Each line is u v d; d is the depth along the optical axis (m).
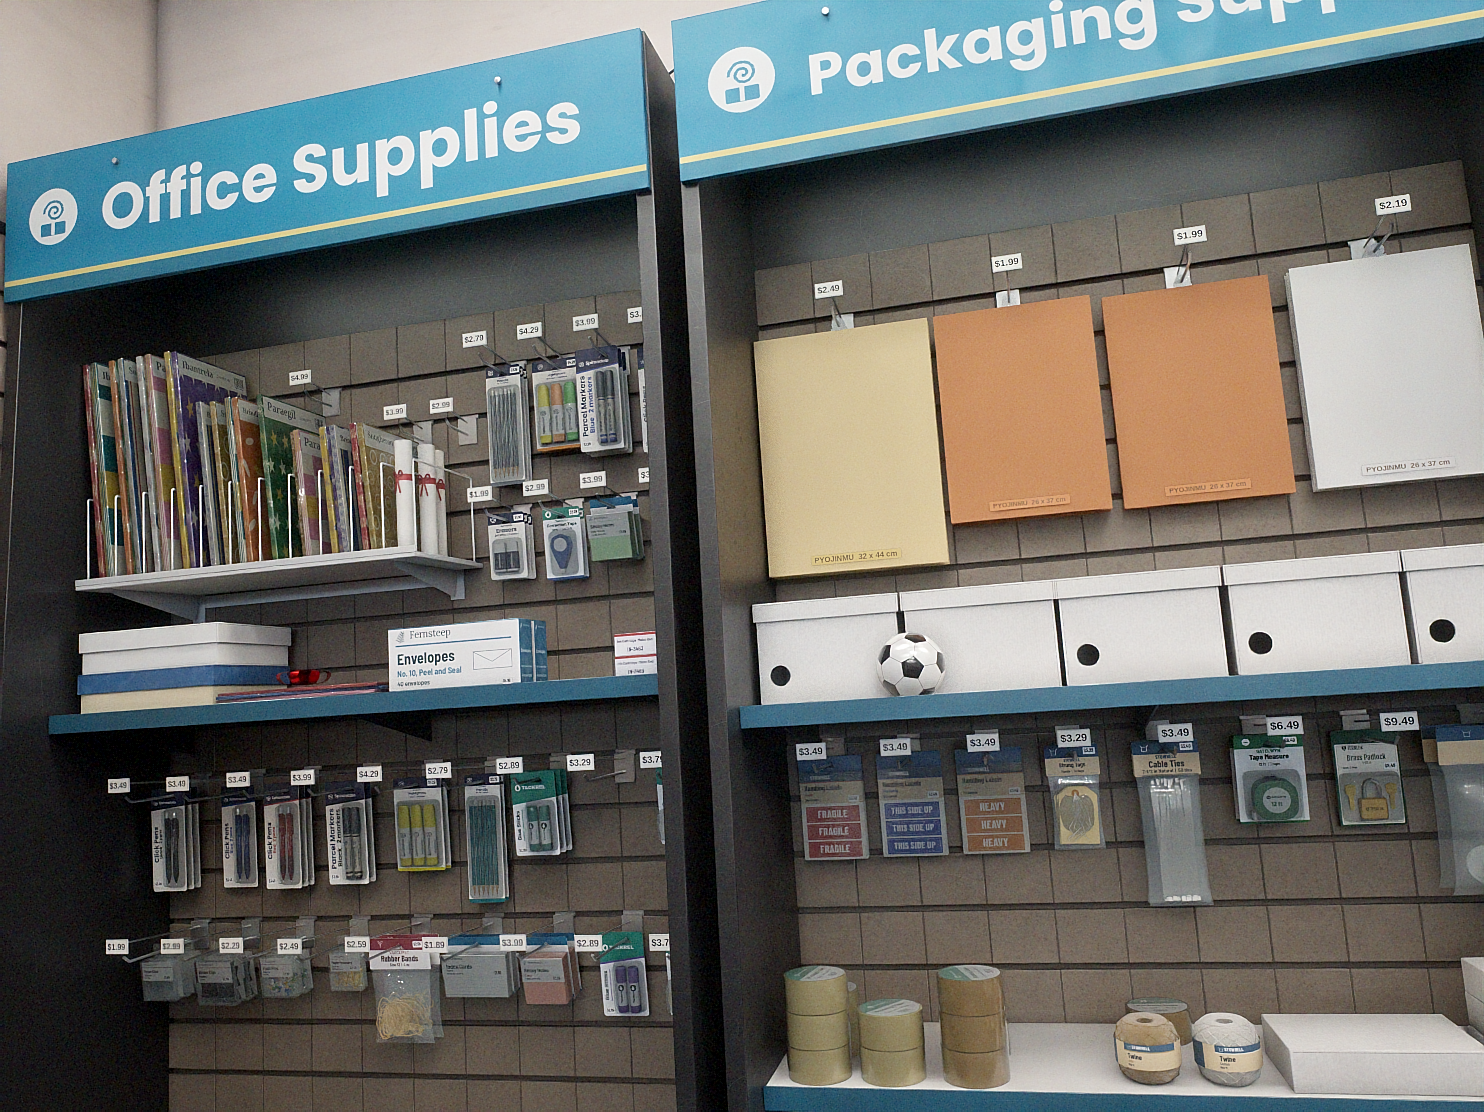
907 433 1.929
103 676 2.063
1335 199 1.869
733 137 1.723
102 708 2.060
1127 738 1.852
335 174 1.897
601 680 1.770
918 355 1.942
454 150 1.844
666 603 1.658
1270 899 1.784
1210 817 1.807
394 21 2.402
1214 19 1.563
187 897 2.256
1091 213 1.974
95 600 2.154
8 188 2.072
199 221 1.956
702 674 1.775
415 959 2.032
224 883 2.207
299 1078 2.150
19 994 1.915
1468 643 1.556
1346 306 1.789
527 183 1.803
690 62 1.756
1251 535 1.841
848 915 1.931
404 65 2.383
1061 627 1.695
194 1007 2.224
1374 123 1.875
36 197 2.053
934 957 1.888
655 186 1.774
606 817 2.058
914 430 1.927
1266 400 1.816
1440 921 1.711
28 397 2.047
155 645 2.043
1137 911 1.818
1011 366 1.898
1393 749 1.722
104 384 2.174
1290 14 1.538
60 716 2.017
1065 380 1.873
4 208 2.111
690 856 1.623
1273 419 1.811
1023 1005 1.844
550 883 2.070
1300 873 1.766
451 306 2.272
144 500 2.099
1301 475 1.845
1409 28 1.498
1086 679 1.677
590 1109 2.003
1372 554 1.596
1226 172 1.925
